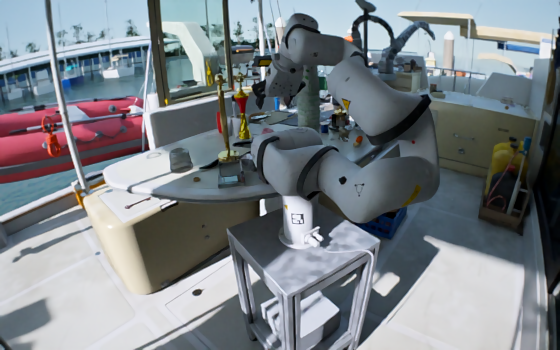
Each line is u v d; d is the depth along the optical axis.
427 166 0.442
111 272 1.446
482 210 1.716
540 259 1.039
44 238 1.711
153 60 1.531
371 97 0.418
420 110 0.426
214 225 1.547
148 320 1.160
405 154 0.495
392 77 2.679
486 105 2.266
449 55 4.937
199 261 1.515
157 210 1.243
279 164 0.549
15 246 1.590
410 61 3.104
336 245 0.760
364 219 0.430
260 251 0.753
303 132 0.665
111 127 2.541
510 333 0.923
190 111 1.742
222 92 0.681
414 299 1.217
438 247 1.543
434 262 1.432
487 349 0.887
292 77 0.735
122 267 1.212
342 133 1.178
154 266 1.284
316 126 0.956
